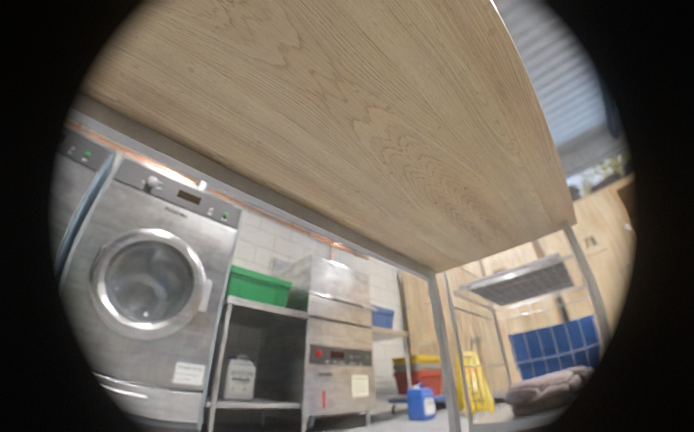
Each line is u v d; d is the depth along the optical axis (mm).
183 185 1634
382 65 451
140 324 1137
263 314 1932
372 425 2104
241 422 2010
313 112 533
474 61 438
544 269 1170
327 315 2209
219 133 571
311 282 2236
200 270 1461
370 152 626
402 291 4600
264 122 551
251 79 469
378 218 870
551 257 1110
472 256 1134
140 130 530
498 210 834
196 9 359
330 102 514
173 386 1149
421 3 364
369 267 4204
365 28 398
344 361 2116
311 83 479
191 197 1642
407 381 2653
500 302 1632
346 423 2242
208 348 1351
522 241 1024
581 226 2780
